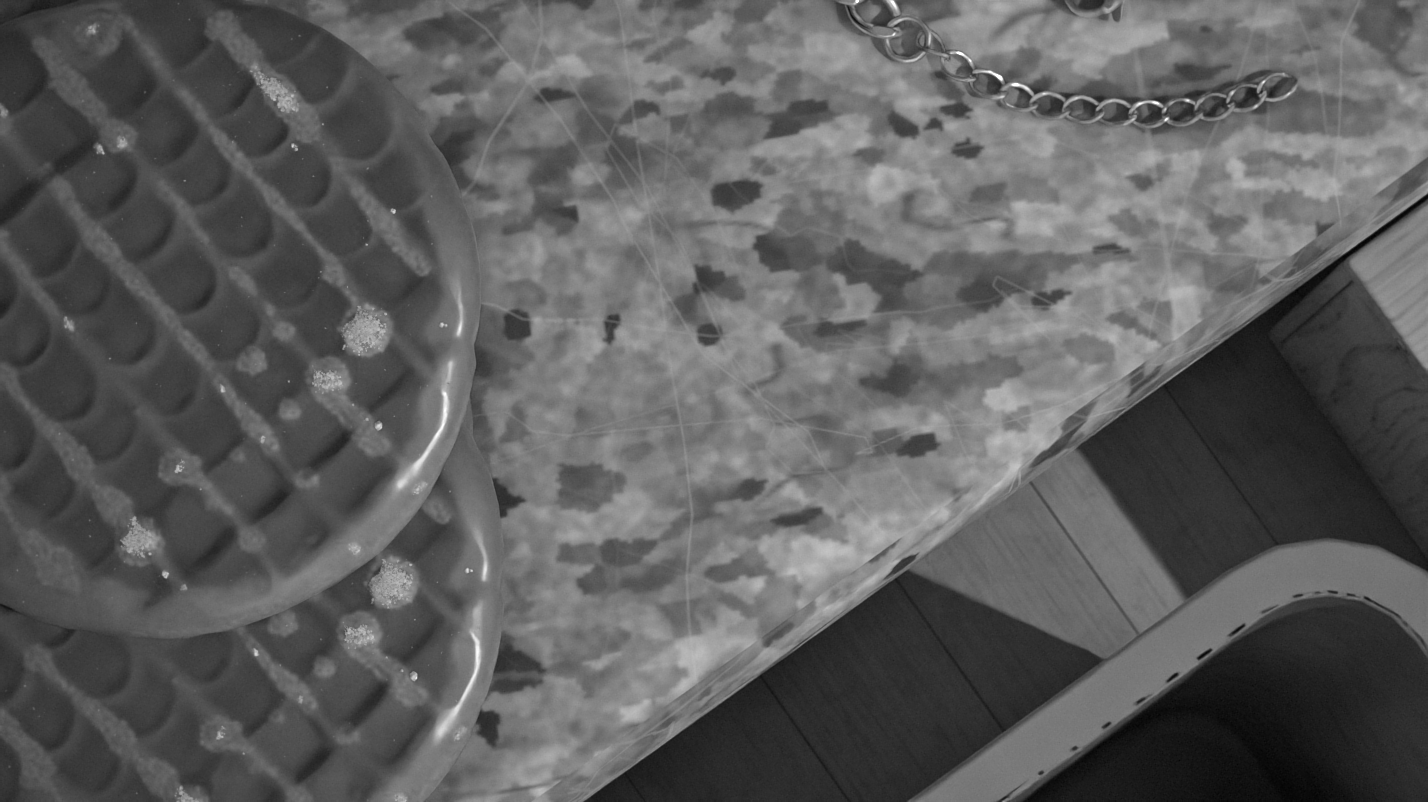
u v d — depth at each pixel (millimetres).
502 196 404
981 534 1299
